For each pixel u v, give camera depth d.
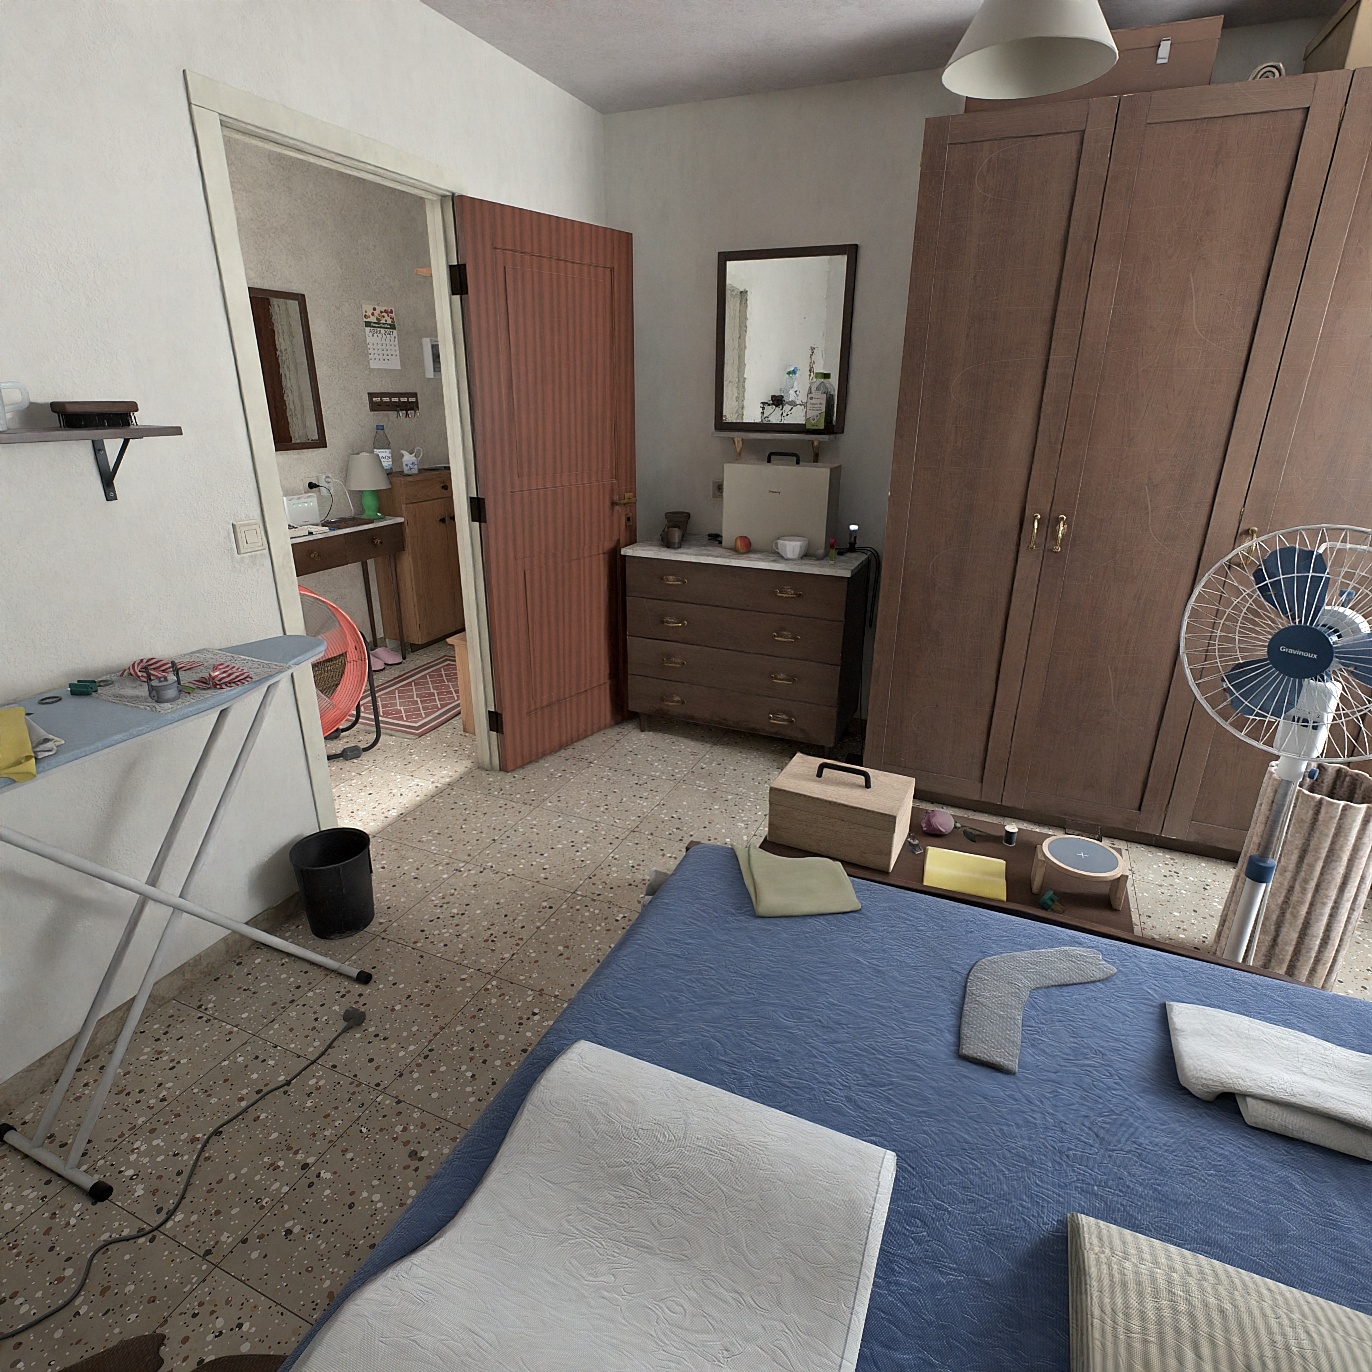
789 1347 0.801
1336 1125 1.040
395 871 2.516
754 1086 1.129
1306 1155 1.035
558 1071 1.087
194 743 1.948
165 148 1.686
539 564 3.048
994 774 2.769
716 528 3.535
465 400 2.685
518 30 2.424
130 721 1.444
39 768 1.280
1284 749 1.487
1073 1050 1.197
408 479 4.247
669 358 3.373
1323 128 1.924
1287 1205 0.971
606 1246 0.896
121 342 1.662
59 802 1.684
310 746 2.265
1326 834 1.774
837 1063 1.169
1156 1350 0.769
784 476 3.052
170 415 1.778
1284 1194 0.984
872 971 1.355
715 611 3.153
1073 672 2.563
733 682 3.223
